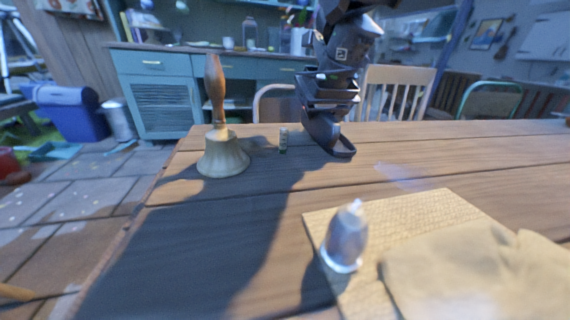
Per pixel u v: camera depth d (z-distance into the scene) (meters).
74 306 0.157
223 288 0.148
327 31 0.276
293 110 0.768
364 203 0.238
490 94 0.949
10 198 1.116
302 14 1.413
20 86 1.943
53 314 0.676
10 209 1.049
